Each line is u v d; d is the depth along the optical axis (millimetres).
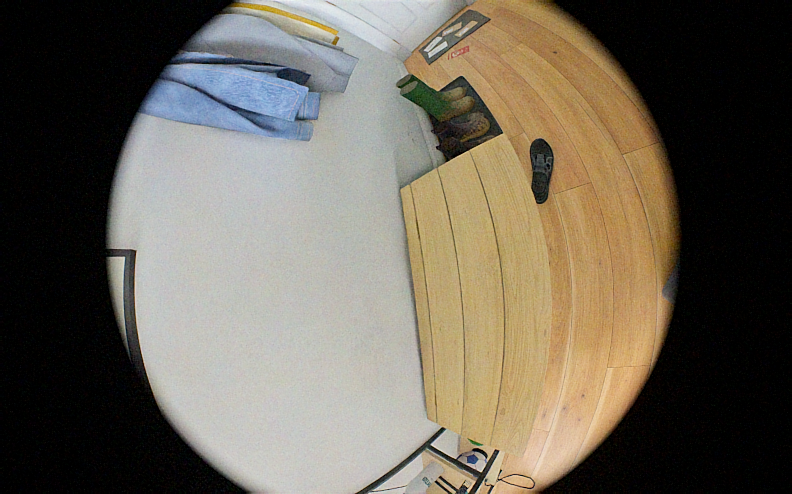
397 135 725
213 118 170
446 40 756
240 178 284
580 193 390
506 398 248
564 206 456
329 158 468
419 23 734
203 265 203
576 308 391
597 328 295
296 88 229
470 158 377
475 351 349
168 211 148
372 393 380
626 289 222
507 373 269
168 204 148
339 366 353
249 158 301
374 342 438
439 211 461
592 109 251
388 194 596
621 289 240
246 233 287
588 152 327
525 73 437
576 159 379
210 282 209
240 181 284
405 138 762
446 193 441
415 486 199
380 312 476
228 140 256
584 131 315
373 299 471
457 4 486
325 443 231
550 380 395
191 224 191
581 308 373
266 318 279
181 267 164
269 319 283
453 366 392
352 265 454
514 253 302
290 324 312
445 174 441
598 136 270
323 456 205
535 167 483
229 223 260
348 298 425
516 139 592
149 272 104
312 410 260
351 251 461
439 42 814
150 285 102
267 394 213
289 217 365
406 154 728
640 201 177
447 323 427
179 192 168
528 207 275
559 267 477
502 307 314
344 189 485
